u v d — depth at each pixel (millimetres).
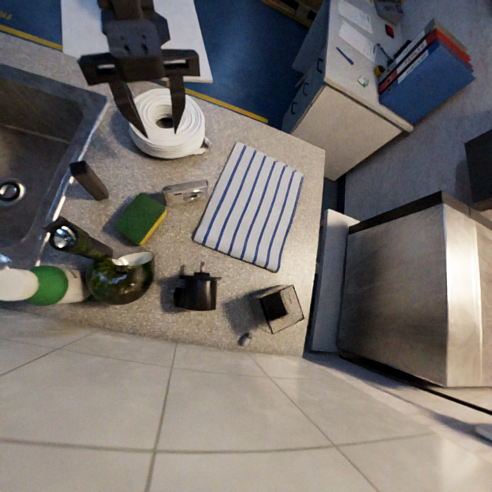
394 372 464
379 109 1019
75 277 291
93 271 299
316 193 547
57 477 84
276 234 482
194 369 270
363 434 172
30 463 87
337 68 963
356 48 1053
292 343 461
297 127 1293
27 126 488
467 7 886
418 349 340
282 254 480
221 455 124
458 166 834
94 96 409
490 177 651
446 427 217
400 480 120
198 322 409
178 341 392
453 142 871
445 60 757
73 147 383
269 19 1922
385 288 443
